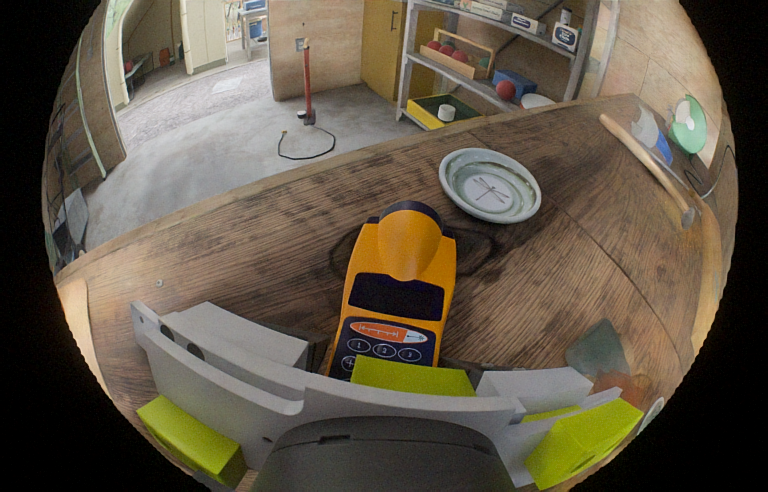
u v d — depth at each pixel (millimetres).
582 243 222
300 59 2180
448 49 1611
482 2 1212
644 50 747
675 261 199
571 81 906
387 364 61
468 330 165
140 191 1388
